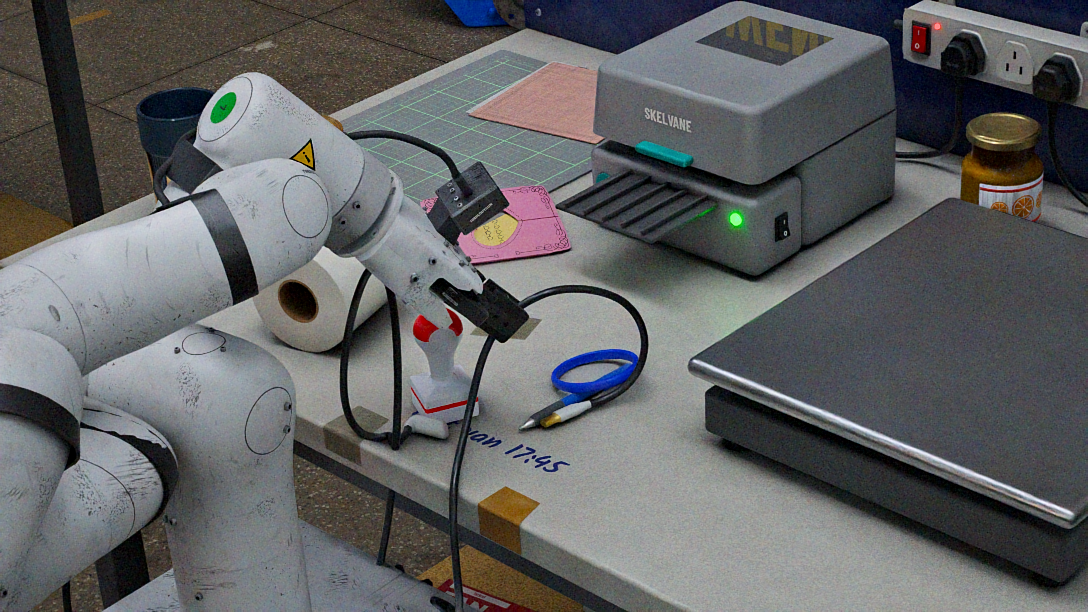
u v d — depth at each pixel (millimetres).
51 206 3986
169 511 1481
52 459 1222
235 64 4561
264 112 1451
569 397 1708
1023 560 1461
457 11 4643
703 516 1566
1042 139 2004
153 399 1435
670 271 1908
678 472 1620
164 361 1439
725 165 1844
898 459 1495
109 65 4602
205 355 1432
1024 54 1938
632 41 2342
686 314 1836
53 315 1298
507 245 1963
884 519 1548
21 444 1200
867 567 1498
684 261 1923
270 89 1461
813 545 1525
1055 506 1413
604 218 1846
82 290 1315
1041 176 1893
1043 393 1537
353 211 1508
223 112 1466
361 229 1519
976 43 1963
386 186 1526
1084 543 1452
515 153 2147
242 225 1359
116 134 4267
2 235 3432
